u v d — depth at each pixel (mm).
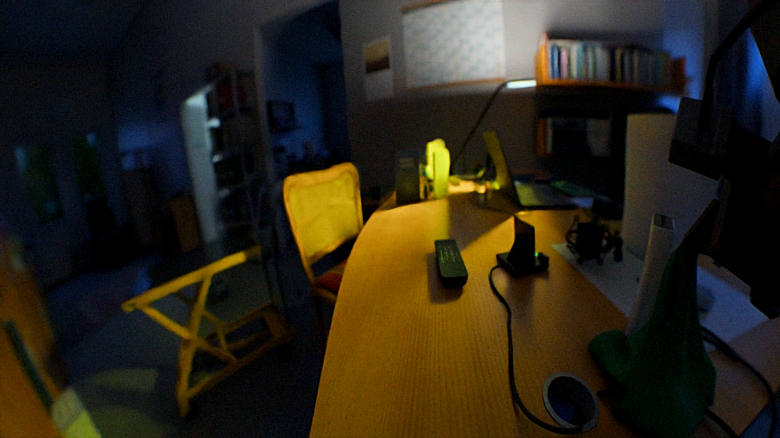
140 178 2945
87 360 1004
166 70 2561
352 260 580
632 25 977
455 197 1043
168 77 2585
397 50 1820
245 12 2097
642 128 338
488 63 1545
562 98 1371
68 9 1325
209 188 3388
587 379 209
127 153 2730
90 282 2282
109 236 2797
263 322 1512
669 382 130
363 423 222
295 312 1704
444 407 229
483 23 1473
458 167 1870
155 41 2474
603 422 162
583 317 295
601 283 352
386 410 234
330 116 5232
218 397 1008
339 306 416
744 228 66
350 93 2120
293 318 1640
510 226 667
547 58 1187
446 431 205
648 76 900
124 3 2011
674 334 138
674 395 122
